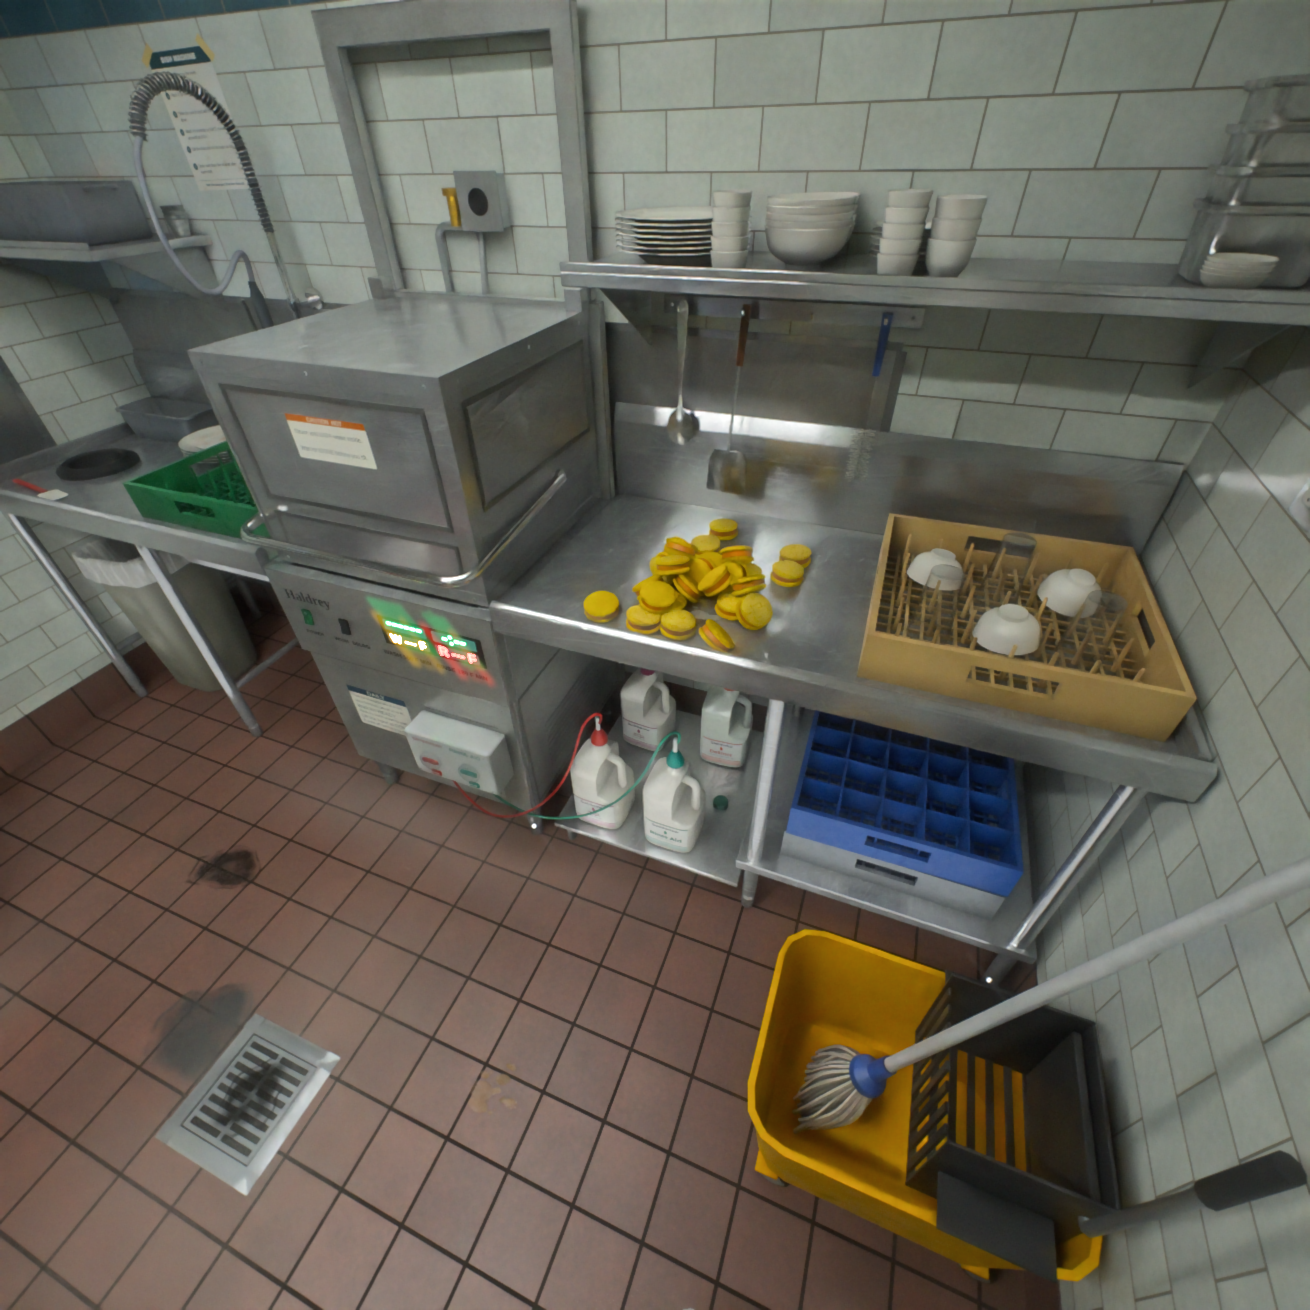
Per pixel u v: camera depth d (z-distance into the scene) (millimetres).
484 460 1253
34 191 1609
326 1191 1290
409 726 1632
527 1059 1469
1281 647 891
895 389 1419
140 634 2413
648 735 2014
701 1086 1421
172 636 2279
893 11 1072
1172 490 1315
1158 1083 931
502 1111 1391
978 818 1562
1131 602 1258
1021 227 1177
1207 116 1014
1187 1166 832
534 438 1406
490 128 1405
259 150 1633
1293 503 856
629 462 1748
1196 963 910
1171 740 1047
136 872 1870
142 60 1602
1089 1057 1007
